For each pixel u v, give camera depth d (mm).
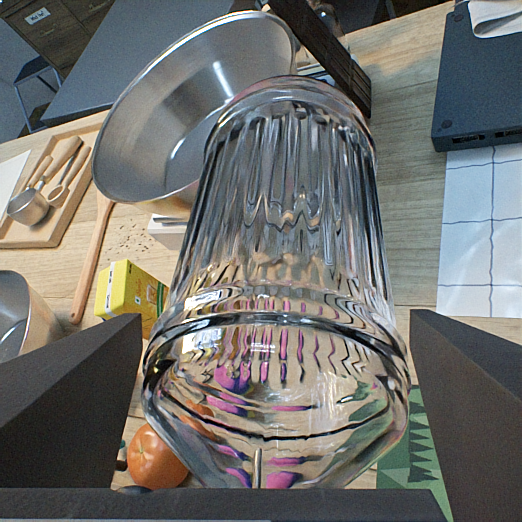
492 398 77
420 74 524
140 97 537
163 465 389
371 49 589
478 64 442
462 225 407
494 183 411
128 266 454
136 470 394
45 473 75
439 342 102
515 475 70
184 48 524
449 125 427
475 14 457
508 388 73
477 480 84
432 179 447
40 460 74
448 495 99
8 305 667
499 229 388
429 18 563
